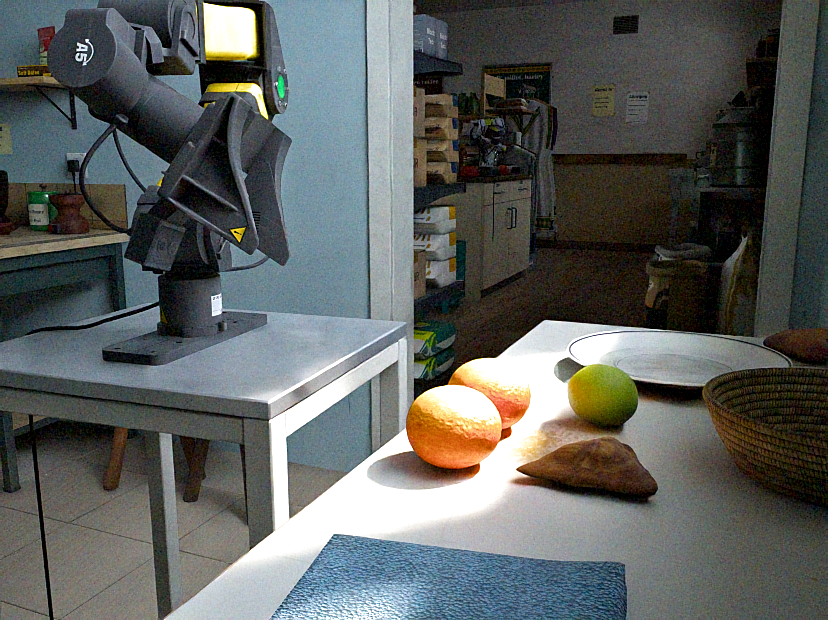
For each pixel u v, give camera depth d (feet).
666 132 24.609
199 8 2.363
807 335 2.626
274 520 2.047
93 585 5.776
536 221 22.176
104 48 1.930
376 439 7.564
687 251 11.909
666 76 24.312
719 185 13.140
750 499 1.576
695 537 1.419
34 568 6.016
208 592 1.243
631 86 24.779
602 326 3.174
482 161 17.305
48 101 8.531
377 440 7.562
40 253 7.460
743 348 2.605
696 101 24.096
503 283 18.869
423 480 1.671
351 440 7.739
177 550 3.503
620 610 1.139
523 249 19.592
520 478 1.680
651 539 1.412
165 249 2.182
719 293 11.101
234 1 2.852
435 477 1.686
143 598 5.603
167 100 2.132
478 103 23.425
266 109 3.024
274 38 2.975
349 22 6.937
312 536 1.426
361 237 7.281
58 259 7.661
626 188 25.410
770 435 1.509
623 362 2.553
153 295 8.431
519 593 1.176
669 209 24.992
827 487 1.492
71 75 1.929
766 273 5.894
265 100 3.009
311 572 1.230
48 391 2.234
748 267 10.528
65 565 6.058
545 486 1.639
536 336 3.001
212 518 6.838
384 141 6.960
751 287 10.542
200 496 7.284
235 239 2.004
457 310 16.029
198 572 5.952
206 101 2.870
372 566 1.249
